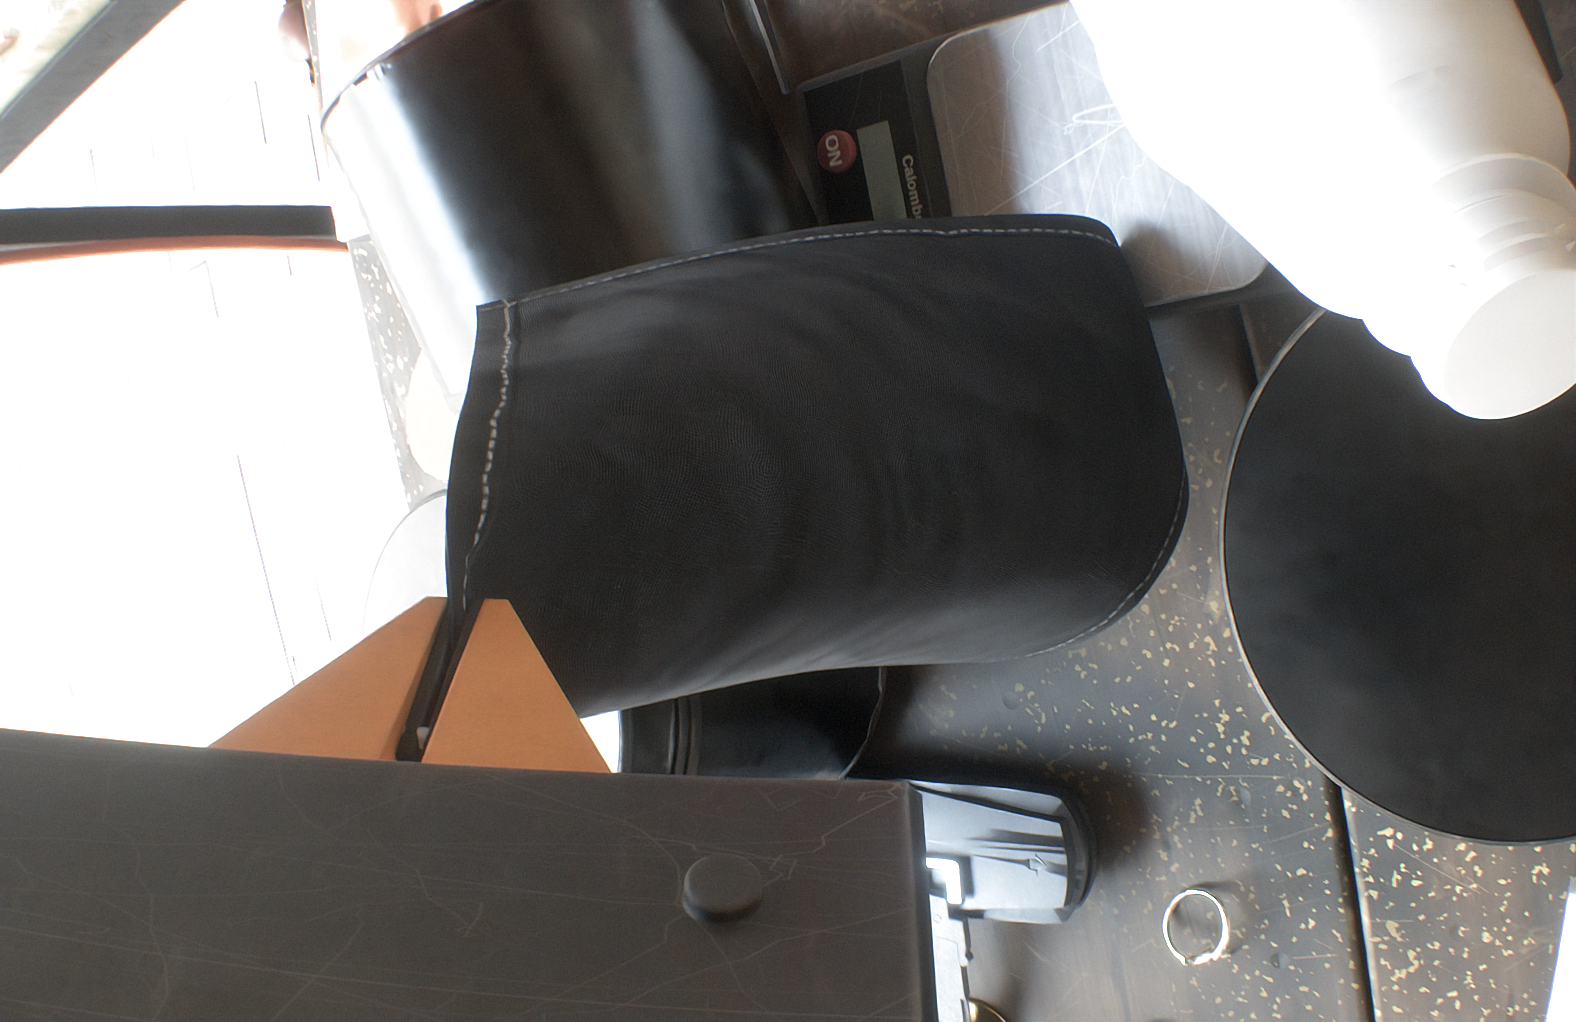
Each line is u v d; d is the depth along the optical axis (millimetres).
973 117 306
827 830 107
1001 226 277
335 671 155
